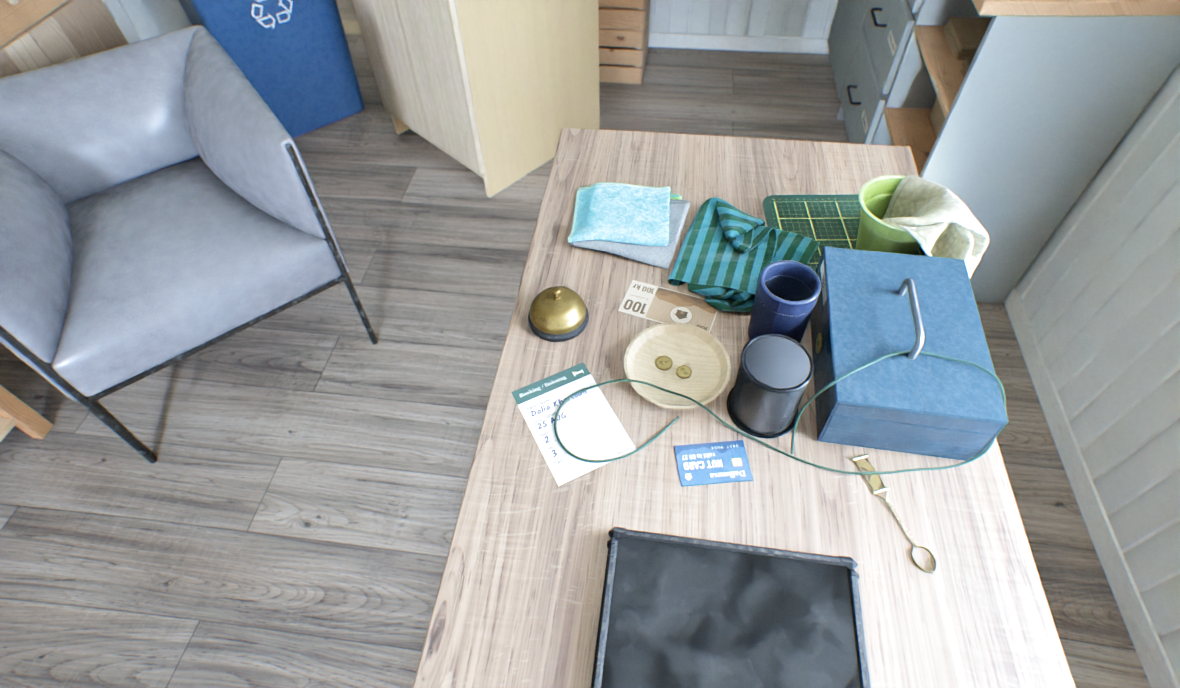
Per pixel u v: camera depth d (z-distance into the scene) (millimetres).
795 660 631
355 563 1576
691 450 793
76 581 1570
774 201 1074
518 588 696
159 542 1623
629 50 2771
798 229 1030
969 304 811
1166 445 1388
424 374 1925
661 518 741
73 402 1894
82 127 1651
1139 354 1485
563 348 898
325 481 1715
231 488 1709
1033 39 1436
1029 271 1932
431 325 2043
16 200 1470
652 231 1011
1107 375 1573
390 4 2103
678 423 819
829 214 1051
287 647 1461
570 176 1134
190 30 1776
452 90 2132
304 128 2684
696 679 623
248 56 2384
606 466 784
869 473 765
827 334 806
